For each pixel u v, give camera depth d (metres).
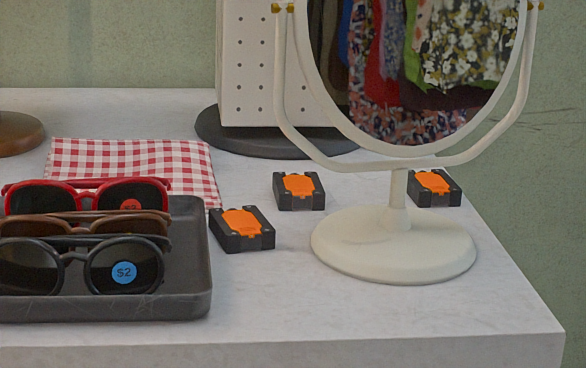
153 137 1.080
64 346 0.664
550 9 1.295
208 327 0.697
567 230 1.427
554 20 1.302
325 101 0.748
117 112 1.160
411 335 0.698
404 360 0.702
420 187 0.926
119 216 0.748
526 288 0.775
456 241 0.816
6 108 1.158
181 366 0.681
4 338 0.668
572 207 1.414
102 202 0.804
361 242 0.802
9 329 0.680
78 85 1.255
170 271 0.770
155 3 1.227
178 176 0.944
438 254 0.791
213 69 1.269
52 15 1.216
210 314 0.714
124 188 0.805
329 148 1.041
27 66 1.237
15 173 0.960
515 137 1.360
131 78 1.260
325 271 0.789
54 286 0.699
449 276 0.781
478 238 0.863
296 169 1.005
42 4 1.210
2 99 1.191
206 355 0.680
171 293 0.736
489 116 1.343
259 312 0.721
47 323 0.690
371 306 0.737
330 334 0.695
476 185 1.380
